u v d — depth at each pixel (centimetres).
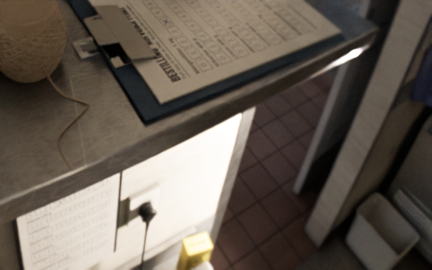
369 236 187.1
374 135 160.4
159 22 48.1
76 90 40.8
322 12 51.3
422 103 178.9
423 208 182.0
